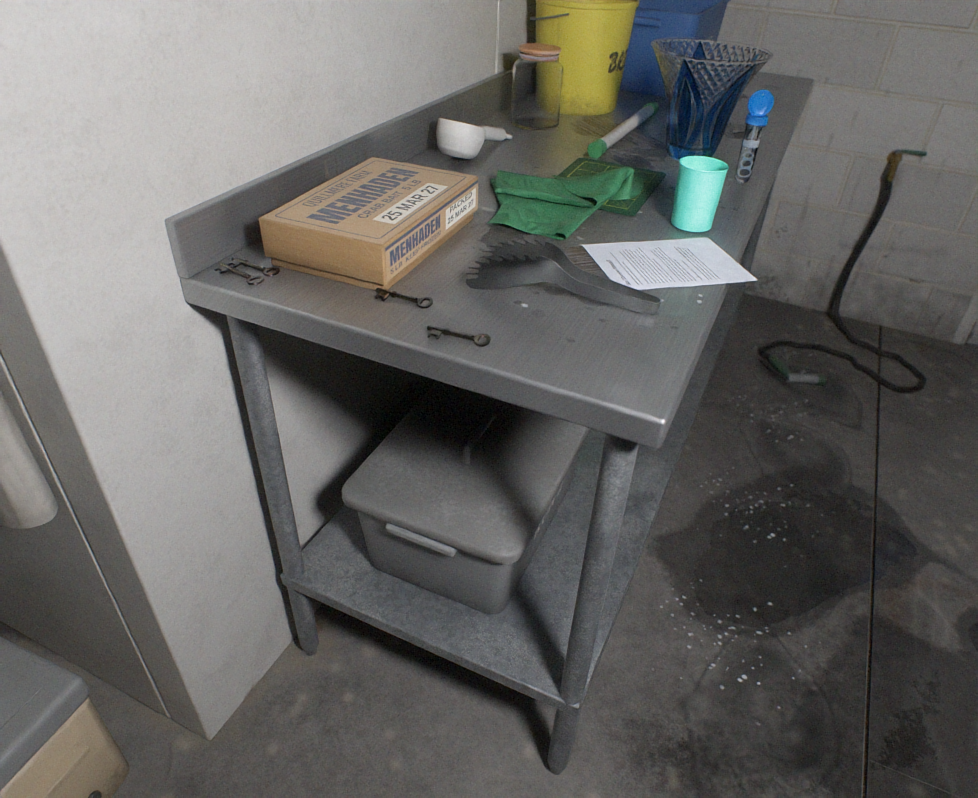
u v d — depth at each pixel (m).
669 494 1.895
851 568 1.709
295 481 1.320
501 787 1.262
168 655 1.140
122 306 0.849
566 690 1.105
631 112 1.674
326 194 0.982
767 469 1.992
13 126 0.672
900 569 1.712
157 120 0.817
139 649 1.188
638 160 1.379
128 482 0.938
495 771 1.285
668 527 1.797
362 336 0.827
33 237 0.722
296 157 1.060
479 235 1.056
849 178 2.464
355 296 0.890
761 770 1.304
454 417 1.372
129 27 0.751
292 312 0.858
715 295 0.932
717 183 1.048
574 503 1.486
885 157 2.385
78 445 0.864
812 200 2.556
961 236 2.411
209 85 0.871
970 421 2.216
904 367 2.458
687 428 1.707
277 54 0.962
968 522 1.852
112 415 0.882
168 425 0.977
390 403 1.590
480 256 0.947
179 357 0.959
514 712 1.379
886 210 2.468
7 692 1.050
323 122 1.094
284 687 1.401
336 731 1.333
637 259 1.005
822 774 1.302
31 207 0.711
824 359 2.478
